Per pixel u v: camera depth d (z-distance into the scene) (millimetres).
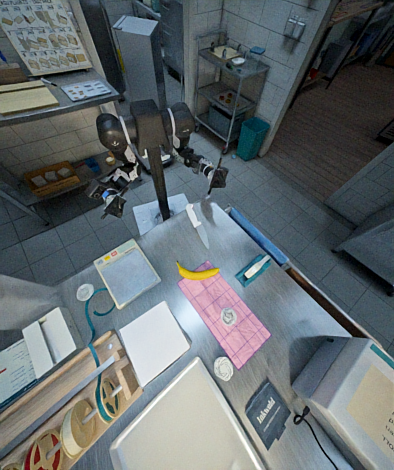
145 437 489
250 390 544
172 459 474
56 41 1361
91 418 478
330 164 2468
